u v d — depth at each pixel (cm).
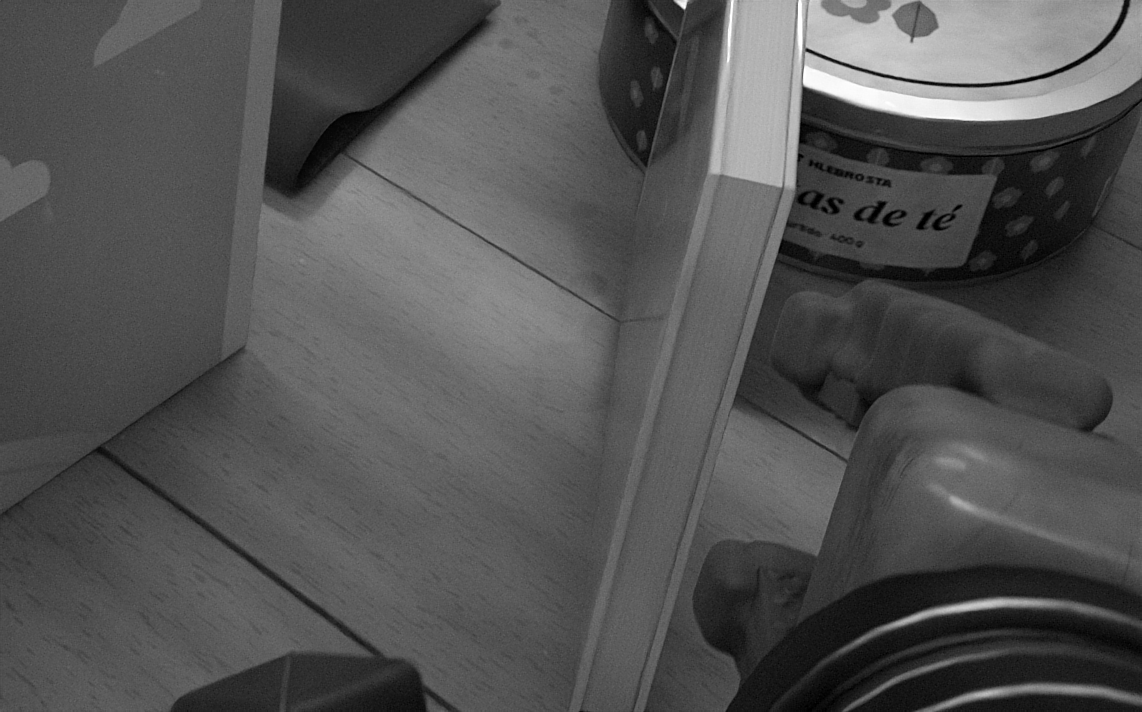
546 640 68.5
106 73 62.4
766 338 78.5
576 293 79.4
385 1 90.0
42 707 65.5
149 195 67.2
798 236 80.2
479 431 74.4
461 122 85.8
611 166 84.5
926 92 76.7
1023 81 77.5
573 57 89.2
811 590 29.0
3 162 61.0
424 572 70.0
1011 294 81.1
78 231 65.4
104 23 61.2
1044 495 26.2
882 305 36.6
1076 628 25.1
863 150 77.1
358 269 79.5
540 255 80.7
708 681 67.9
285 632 68.0
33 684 66.0
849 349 37.3
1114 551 26.0
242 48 66.8
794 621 37.6
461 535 71.1
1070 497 26.2
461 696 66.8
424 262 80.0
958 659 24.8
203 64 65.7
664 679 67.8
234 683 28.4
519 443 74.1
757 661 37.2
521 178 83.7
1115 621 25.0
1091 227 84.0
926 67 77.7
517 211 82.3
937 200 78.0
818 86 76.5
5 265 63.6
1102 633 25.1
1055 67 78.2
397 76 86.4
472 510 71.9
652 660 63.7
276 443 73.3
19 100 60.2
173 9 63.2
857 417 35.7
